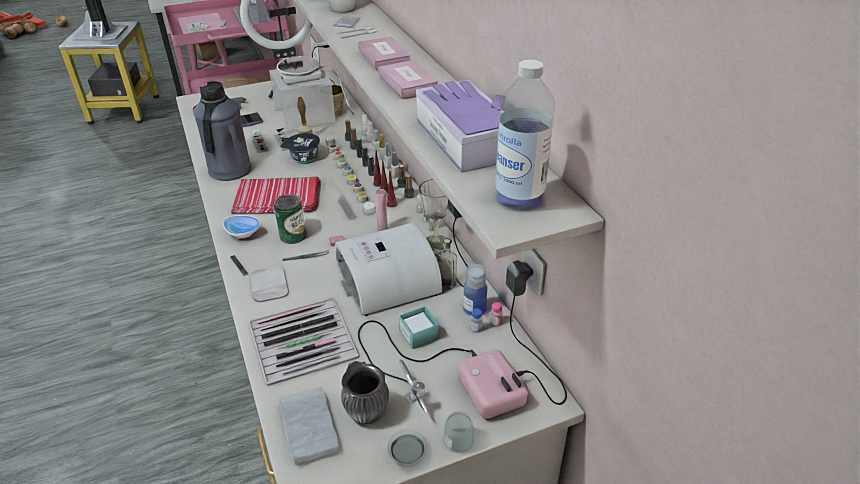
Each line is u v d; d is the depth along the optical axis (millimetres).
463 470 1302
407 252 1566
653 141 926
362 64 1583
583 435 1357
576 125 1098
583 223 1077
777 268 775
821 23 649
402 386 1375
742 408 891
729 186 814
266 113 2340
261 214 1859
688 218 898
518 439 1277
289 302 1576
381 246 1581
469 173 1198
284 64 2206
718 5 761
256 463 2102
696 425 995
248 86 2514
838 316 713
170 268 2856
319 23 1800
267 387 1375
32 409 2272
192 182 3391
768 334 814
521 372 1360
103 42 3631
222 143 1920
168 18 3173
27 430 2205
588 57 1020
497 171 1091
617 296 1110
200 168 2053
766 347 823
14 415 2253
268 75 3436
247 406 2277
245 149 1993
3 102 4121
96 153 3625
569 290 1261
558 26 1076
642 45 899
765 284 799
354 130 2101
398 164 2065
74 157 3593
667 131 894
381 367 1416
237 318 1535
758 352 838
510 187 1079
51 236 3040
